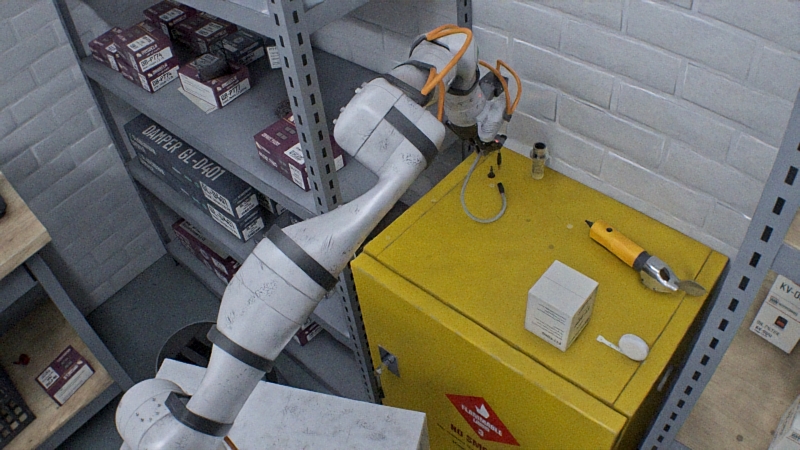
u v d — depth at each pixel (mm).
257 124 1477
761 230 552
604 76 1127
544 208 1287
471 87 1002
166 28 1800
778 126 922
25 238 1400
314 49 1693
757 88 915
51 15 1743
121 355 2230
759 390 889
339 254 665
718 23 900
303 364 2039
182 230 2343
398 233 1275
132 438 633
